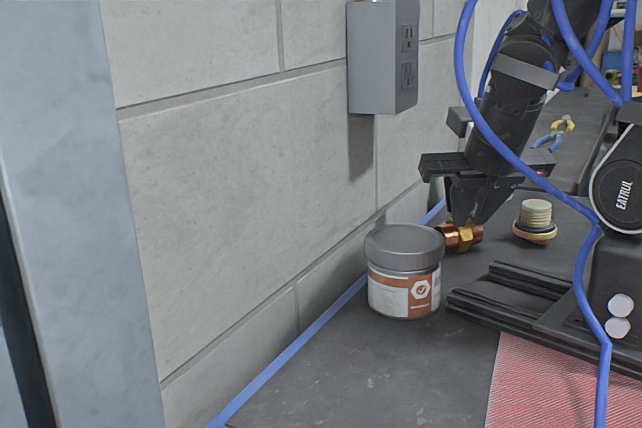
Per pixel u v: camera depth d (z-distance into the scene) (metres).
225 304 0.491
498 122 0.570
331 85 0.602
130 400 0.222
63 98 0.179
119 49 0.358
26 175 0.171
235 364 0.517
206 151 0.443
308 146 0.577
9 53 0.162
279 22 0.504
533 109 0.556
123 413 0.219
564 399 0.452
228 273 0.489
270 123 0.513
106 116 0.194
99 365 0.206
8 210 0.170
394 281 0.558
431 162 0.619
